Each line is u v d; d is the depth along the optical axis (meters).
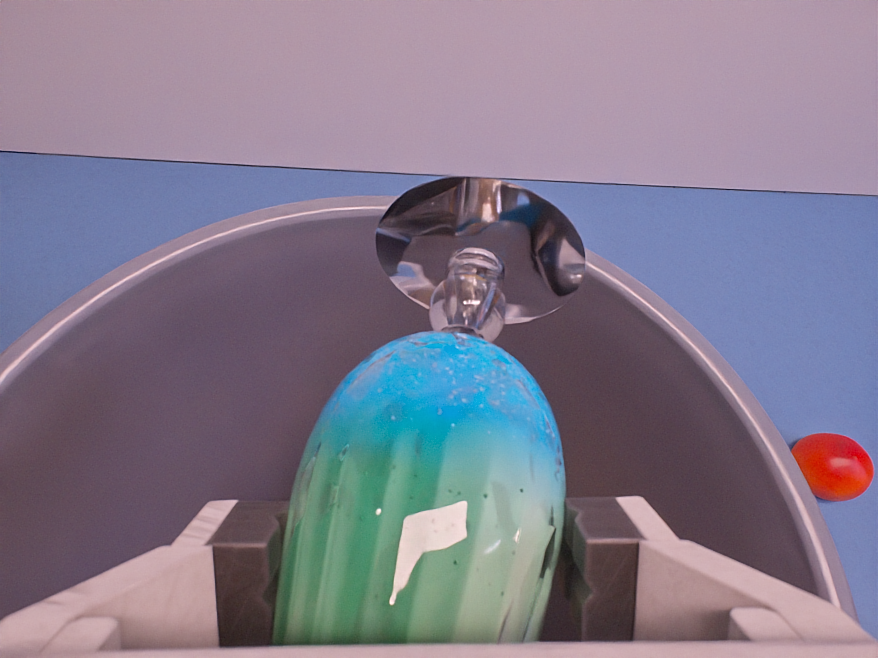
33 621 0.063
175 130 0.547
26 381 0.191
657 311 0.217
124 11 0.440
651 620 0.081
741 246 0.594
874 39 0.469
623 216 0.601
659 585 0.080
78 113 0.529
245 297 0.247
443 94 0.511
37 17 0.444
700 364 0.210
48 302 0.497
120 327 0.212
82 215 0.543
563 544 0.099
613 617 0.085
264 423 0.336
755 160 0.592
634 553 0.083
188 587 0.078
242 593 0.083
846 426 0.505
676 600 0.077
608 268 0.225
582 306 0.239
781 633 0.061
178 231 0.544
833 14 0.449
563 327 0.255
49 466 0.211
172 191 0.566
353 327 0.296
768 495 0.195
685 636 0.077
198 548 0.080
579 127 0.548
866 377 0.531
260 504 0.094
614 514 0.090
